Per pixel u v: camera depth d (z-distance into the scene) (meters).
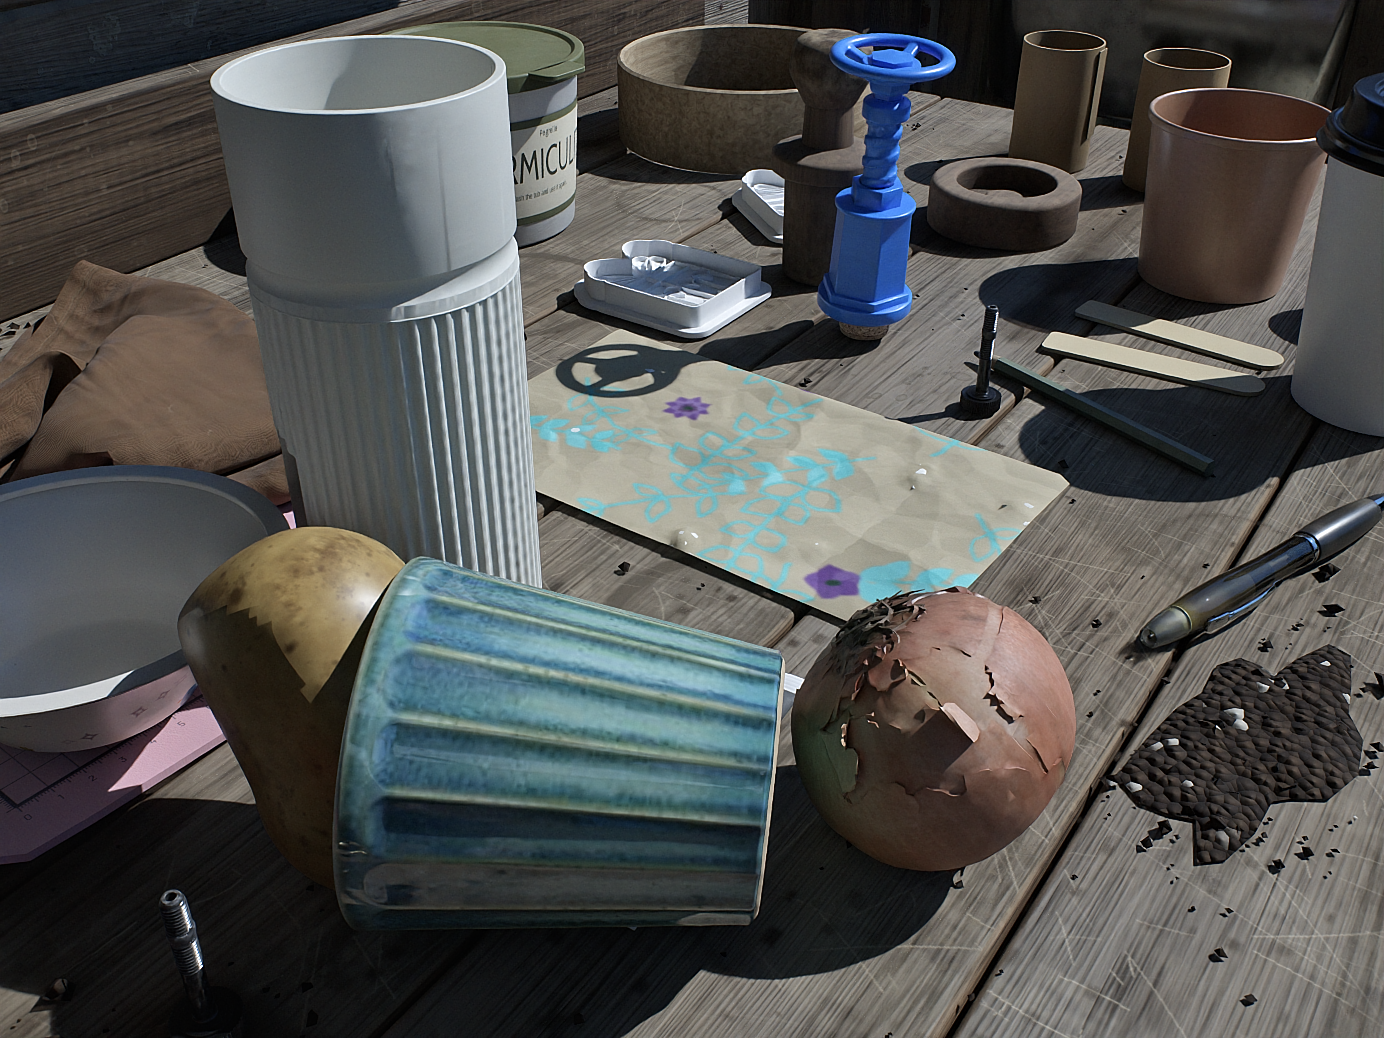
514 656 0.317
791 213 0.694
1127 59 1.307
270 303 0.386
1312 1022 0.335
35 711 0.346
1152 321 0.669
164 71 0.717
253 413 0.531
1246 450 0.569
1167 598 0.482
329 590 0.324
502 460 0.423
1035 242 0.747
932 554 0.500
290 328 0.387
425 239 0.370
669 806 0.309
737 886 0.317
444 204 0.369
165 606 0.444
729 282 0.699
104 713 0.379
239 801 0.398
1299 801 0.398
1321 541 0.491
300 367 0.391
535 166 0.730
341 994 0.342
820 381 0.621
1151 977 0.346
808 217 0.687
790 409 0.592
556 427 0.579
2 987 0.344
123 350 0.542
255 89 0.396
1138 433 0.569
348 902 0.316
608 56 0.997
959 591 0.369
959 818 0.334
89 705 0.367
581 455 0.560
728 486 0.540
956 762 0.330
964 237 0.754
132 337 0.564
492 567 0.439
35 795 0.393
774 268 0.731
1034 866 0.378
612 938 0.356
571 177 0.763
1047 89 0.830
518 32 0.773
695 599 0.482
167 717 0.421
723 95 0.827
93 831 0.386
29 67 0.674
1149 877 0.374
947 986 0.344
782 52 0.969
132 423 0.501
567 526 0.521
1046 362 0.639
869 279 0.629
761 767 0.312
